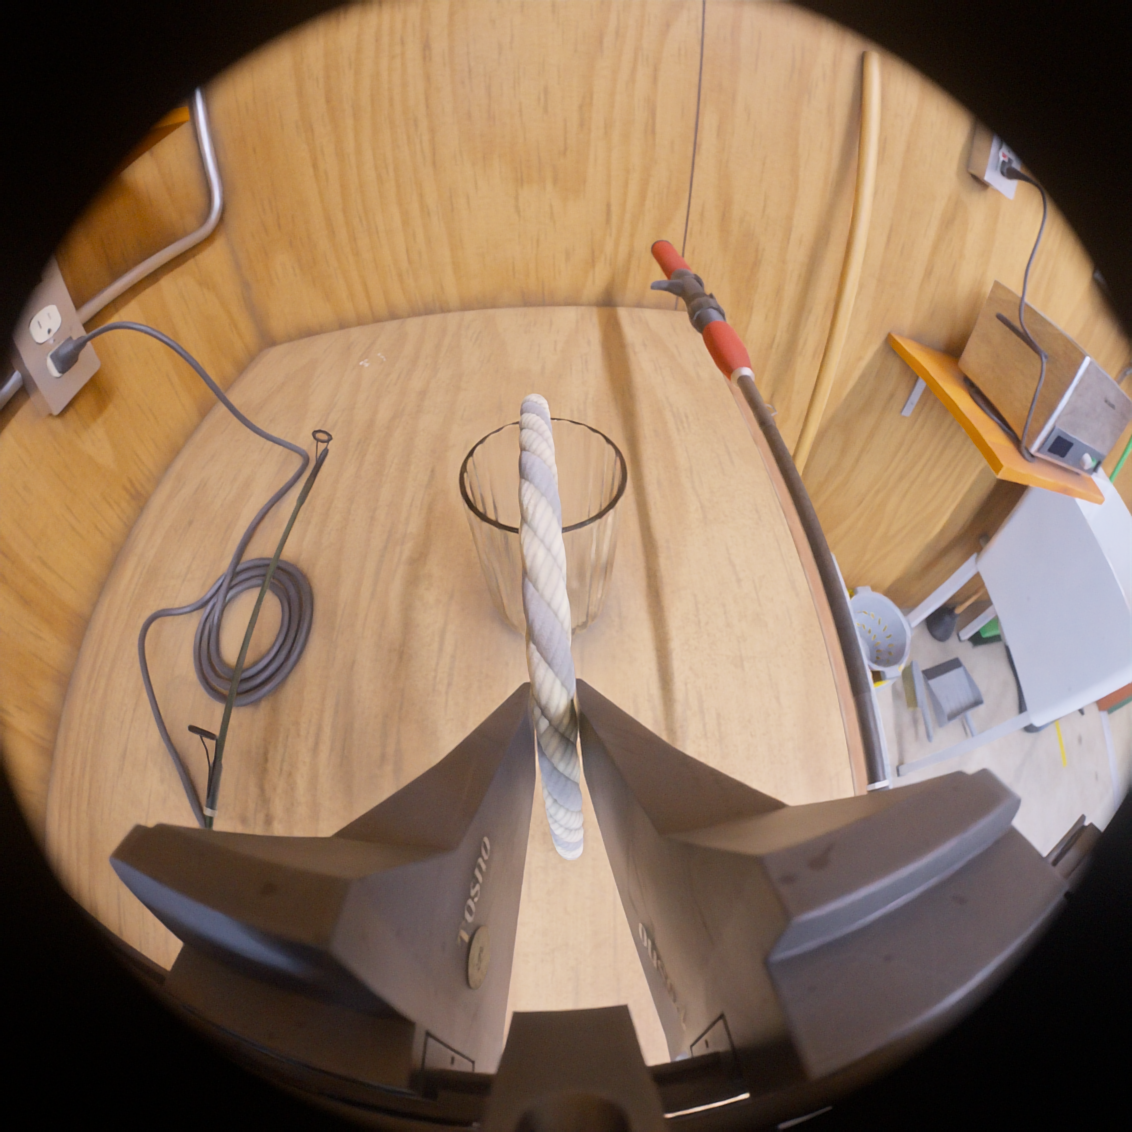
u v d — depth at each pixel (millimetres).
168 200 200
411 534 274
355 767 189
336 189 326
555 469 103
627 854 55
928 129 186
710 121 276
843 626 131
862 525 861
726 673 220
